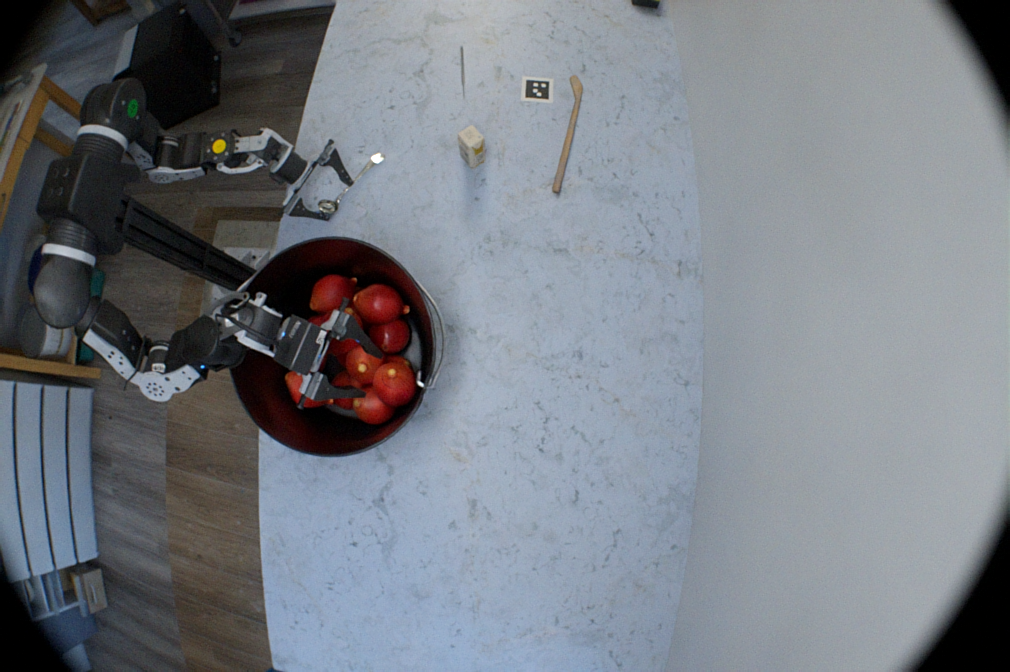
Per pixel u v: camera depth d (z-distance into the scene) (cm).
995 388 22.9
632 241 98.0
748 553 63.9
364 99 103.9
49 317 50.1
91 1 211.6
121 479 162.7
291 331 63.6
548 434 92.6
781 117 61.6
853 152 44.8
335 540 89.6
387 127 102.6
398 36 106.7
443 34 106.5
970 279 27.0
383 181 100.6
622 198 99.4
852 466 43.3
